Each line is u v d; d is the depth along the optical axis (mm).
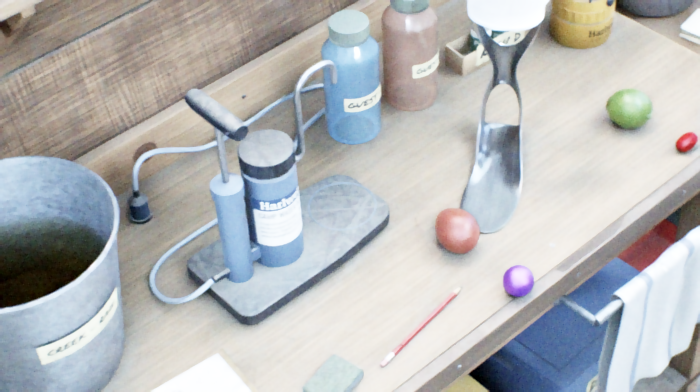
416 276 1775
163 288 1781
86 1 1726
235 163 1964
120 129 1890
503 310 1722
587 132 1979
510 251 1802
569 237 1817
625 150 1944
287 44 2029
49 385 1576
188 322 1733
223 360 1677
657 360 2025
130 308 1757
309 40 2044
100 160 1860
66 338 1522
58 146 1823
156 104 1915
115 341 1634
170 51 1879
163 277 1796
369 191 1866
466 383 2191
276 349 1692
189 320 1736
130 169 1912
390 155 1961
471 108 2033
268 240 1728
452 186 1904
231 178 1643
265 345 1698
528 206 1866
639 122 1947
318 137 1999
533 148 1957
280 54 2013
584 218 1843
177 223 1874
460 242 1763
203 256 1786
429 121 2015
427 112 2031
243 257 1716
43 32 1702
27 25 1679
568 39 2126
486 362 2337
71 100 1796
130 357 1693
